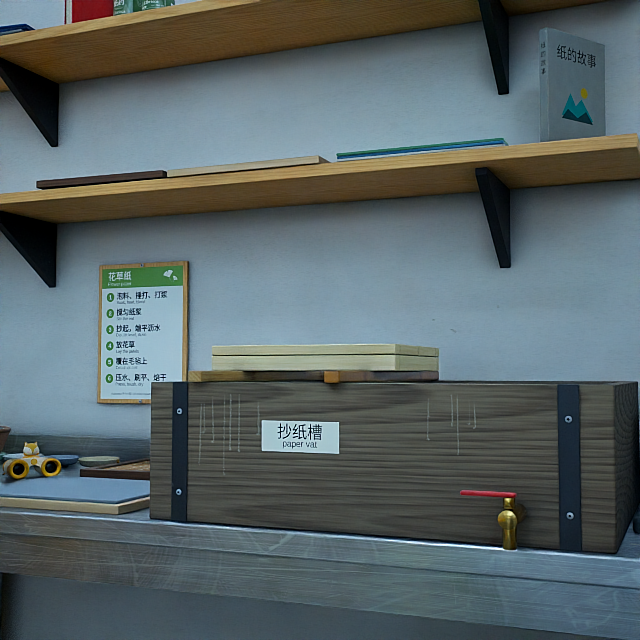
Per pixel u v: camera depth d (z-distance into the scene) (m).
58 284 2.096
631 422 1.282
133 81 2.045
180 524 1.224
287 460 1.179
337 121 1.846
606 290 1.626
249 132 1.924
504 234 1.641
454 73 1.756
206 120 1.966
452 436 1.096
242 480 1.202
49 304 2.103
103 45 1.871
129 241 2.027
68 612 2.036
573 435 1.040
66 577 1.354
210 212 1.950
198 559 1.270
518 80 1.708
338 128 1.845
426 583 1.143
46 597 2.062
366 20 1.735
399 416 1.123
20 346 2.129
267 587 1.227
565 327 1.650
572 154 1.428
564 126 1.525
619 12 1.643
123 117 2.050
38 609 2.068
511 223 1.698
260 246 1.899
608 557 1.012
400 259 1.779
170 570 1.286
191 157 1.976
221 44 1.862
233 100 1.943
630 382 1.292
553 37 1.519
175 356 1.950
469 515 1.083
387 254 1.790
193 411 1.237
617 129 1.634
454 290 1.733
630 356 1.604
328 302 1.833
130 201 1.823
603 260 1.631
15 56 1.938
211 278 1.941
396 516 1.118
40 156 2.136
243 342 1.903
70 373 2.070
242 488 1.202
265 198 1.789
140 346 1.986
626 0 1.640
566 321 1.650
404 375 1.395
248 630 1.863
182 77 1.995
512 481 1.066
